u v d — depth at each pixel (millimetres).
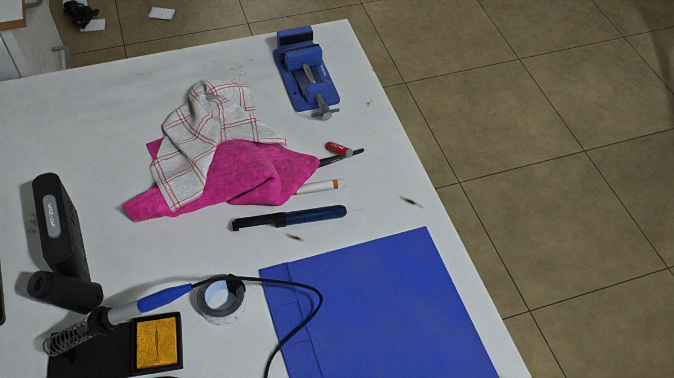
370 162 981
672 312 1718
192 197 897
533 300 1720
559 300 1724
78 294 767
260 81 1074
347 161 980
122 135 990
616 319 1698
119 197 921
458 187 1936
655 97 2206
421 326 821
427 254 886
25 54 1140
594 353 1638
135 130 998
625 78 2256
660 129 2117
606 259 1807
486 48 2317
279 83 1073
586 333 1670
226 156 931
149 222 898
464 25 2389
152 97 1041
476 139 2054
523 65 2272
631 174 1997
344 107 1047
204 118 967
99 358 770
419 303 841
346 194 943
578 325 1682
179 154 956
